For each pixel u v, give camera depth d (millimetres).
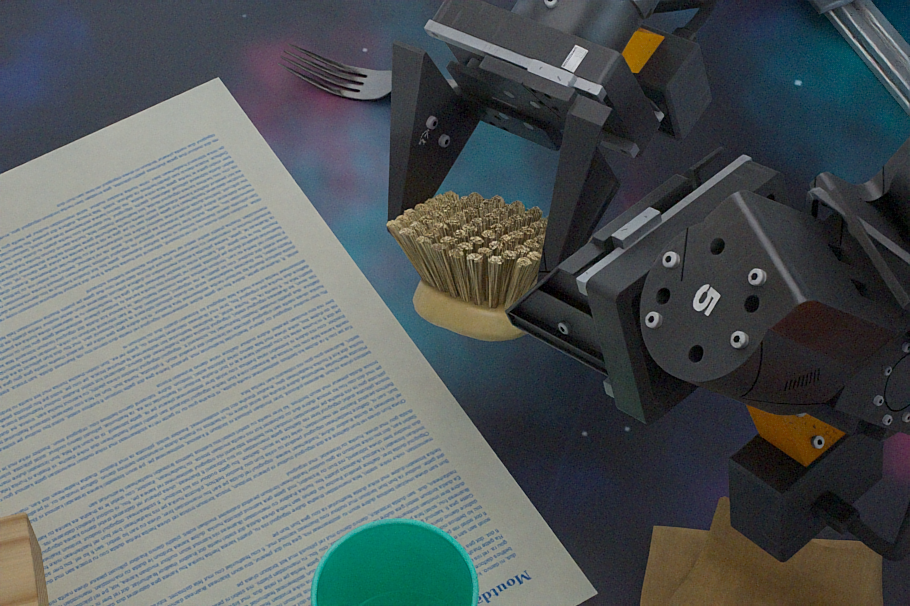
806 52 1241
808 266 731
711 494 1056
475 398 1097
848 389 764
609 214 1170
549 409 1091
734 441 1075
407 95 979
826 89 1223
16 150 1216
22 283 1154
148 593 1032
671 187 861
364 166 1199
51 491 1070
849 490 882
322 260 1157
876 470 891
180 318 1136
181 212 1182
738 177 863
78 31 1274
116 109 1233
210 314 1137
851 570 980
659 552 1026
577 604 1019
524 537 1044
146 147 1213
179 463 1078
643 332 753
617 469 1067
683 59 1025
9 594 990
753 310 729
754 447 862
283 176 1196
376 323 1129
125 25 1276
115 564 1042
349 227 1171
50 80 1249
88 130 1223
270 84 1241
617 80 935
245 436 1087
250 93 1237
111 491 1069
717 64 1238
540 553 1038
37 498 1068
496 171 1193
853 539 1037
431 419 1089
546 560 1035
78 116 1231
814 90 1222
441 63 1246
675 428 1081
